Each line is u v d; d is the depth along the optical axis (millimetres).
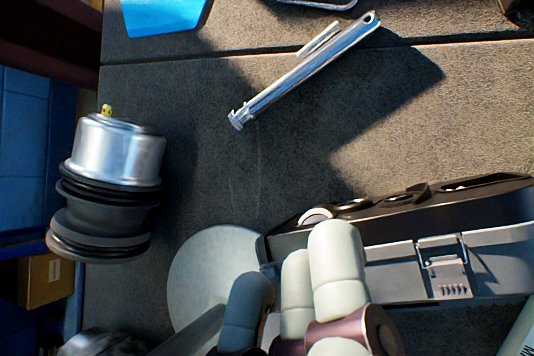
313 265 67
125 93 326
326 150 233
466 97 192
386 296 138
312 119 237
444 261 126
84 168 233
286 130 247
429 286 131
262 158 256
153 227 312
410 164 207
